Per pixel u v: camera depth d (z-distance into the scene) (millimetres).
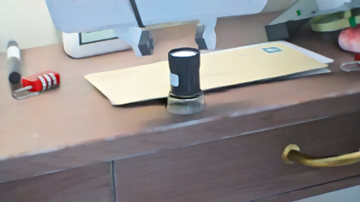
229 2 795
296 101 909
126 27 848
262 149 948
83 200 887
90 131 853
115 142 842
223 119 880
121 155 848
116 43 1088
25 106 925
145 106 911
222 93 938
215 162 931
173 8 810
